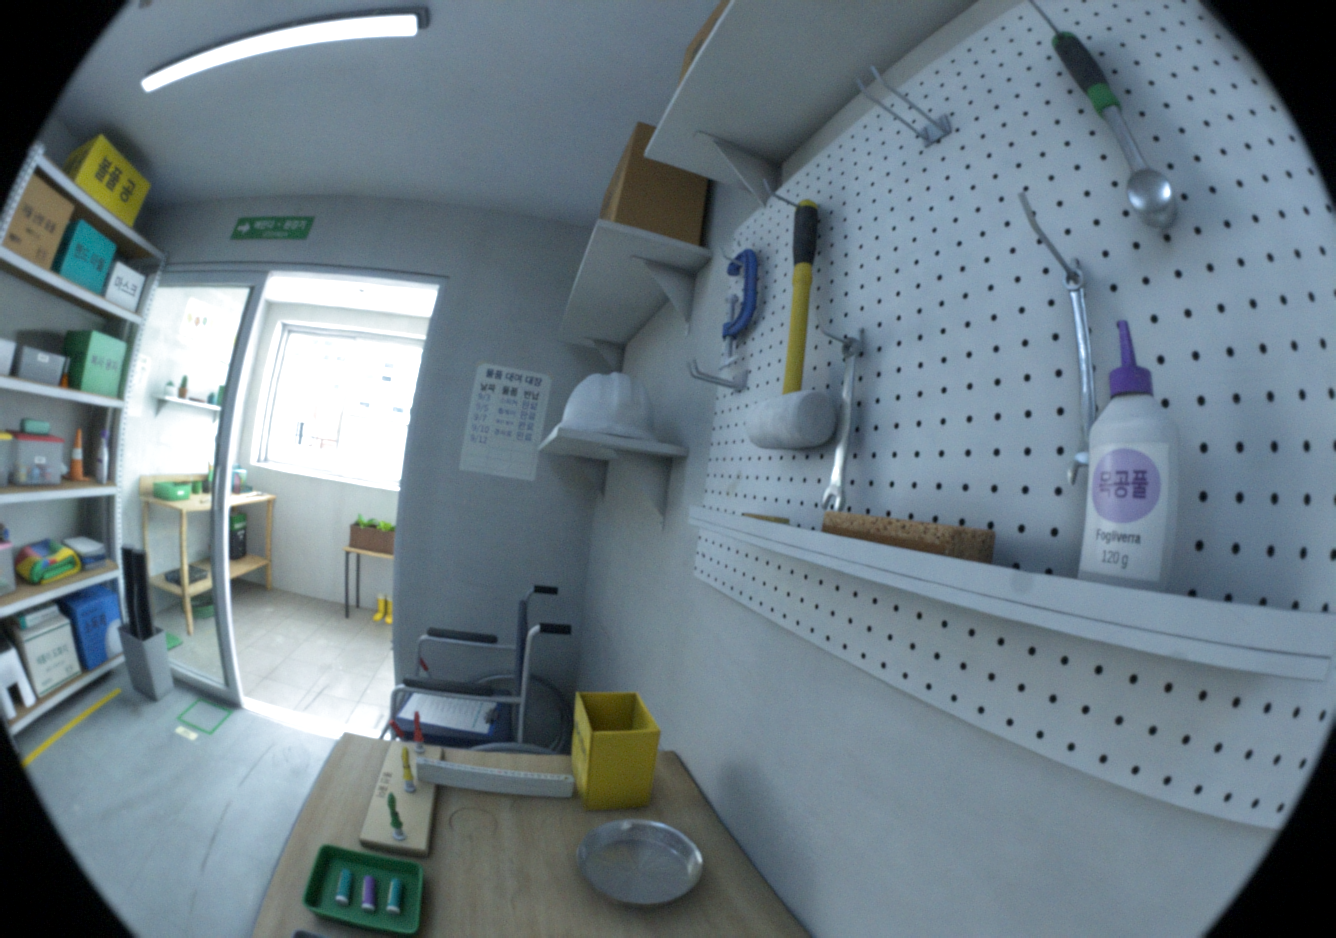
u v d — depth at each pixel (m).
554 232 1.645
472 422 1.550
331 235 1.305
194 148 0.636
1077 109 0.140
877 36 0.310
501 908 0.277
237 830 0.527
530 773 0.511
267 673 1.481
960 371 0.281
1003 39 0.175
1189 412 0.111
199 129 0.561
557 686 1.650
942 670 0.254
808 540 0.291
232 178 0.934
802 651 0.445
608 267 0.979
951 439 0.286
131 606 0.776
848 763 0.336
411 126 0.982
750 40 0.369
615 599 1.235
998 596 0.151
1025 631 0.200
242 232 1.118
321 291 2.381
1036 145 0.187
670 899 0.308
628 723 0.633
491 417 1.575
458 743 1.030
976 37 0.203
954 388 0.286
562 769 0.585
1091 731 0.133
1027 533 0.214
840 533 0.280
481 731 1.105
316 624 2.264
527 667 1.093
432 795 0.422
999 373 0.247
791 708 0.439
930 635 0.273
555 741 1.586
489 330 1.567
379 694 1.773
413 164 1.192
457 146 1.125
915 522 0.226
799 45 0.361
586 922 0.284
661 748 0.750
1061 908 0.087
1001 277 0.241
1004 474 0.238
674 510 0.886
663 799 0.544
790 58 0.388
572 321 1.390
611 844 0.417
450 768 0.461
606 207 1.015
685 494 0.843
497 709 1.262
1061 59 0.121
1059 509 0.194
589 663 1.475
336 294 2.461
